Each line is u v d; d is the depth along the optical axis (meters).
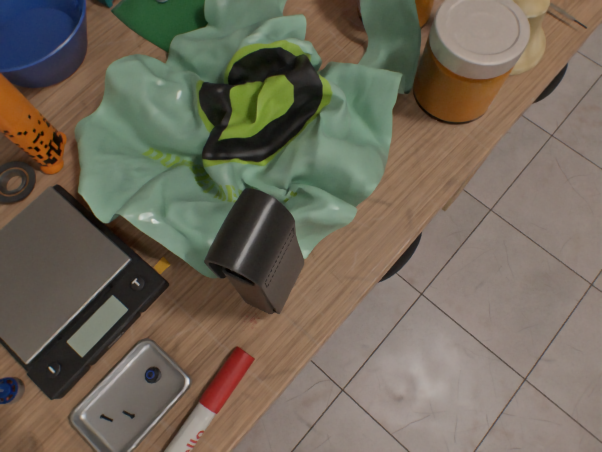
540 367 1.104
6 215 0.382
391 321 1.143
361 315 1.148
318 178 0.349
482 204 1.248
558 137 1.317
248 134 0.348
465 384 1.092
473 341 1.125
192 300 0.357
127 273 0.347
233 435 0.325
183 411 0.330
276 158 0.354
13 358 0.343
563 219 1.232
